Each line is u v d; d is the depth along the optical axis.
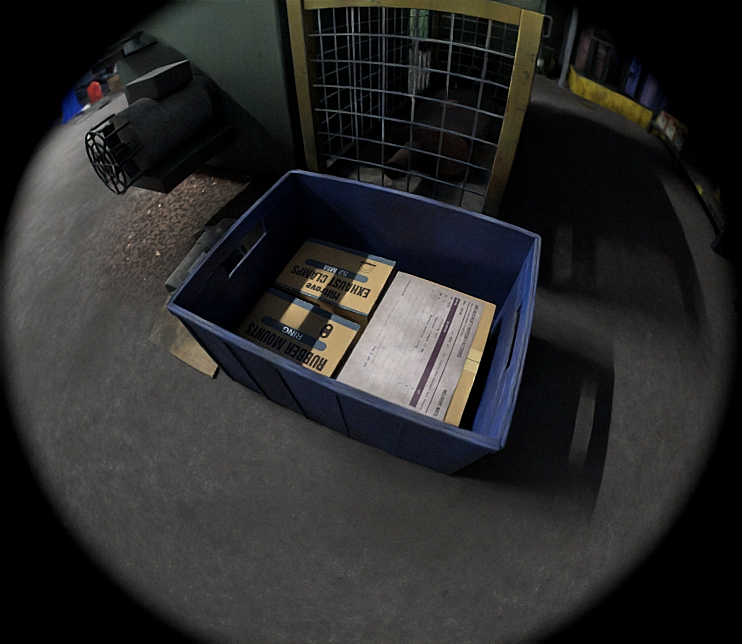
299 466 0.460
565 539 0.366
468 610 0.319
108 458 0.438
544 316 0.602
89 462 0.426
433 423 0.282
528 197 0.824
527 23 0.246
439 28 0.826
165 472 0.439
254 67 0.513
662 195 0.935
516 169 0.910
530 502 0.412
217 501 0.421
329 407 0.382
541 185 0.865
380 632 0.306
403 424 0.306
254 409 0.511
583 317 0.599
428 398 0.421
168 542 0.369
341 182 0.487
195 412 0.504
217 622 0.296
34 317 0.624
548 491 0.418
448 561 0.371
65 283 0.692
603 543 0.346
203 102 0.561
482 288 0.543
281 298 0.521
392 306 0.502
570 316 0.601
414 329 0.479
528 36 0.262
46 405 0.479
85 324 0.607
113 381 0.528
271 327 0.491
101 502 0.386
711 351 0.526
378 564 0.374
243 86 0.562
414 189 0.648
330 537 0.398
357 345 0.466
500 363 0.396
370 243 0.574
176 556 0.356
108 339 0.584
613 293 0.634
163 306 0.625
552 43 1.829
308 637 0.298
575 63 1.738
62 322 0.612
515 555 0.365
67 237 0.824
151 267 0.700
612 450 0.440
